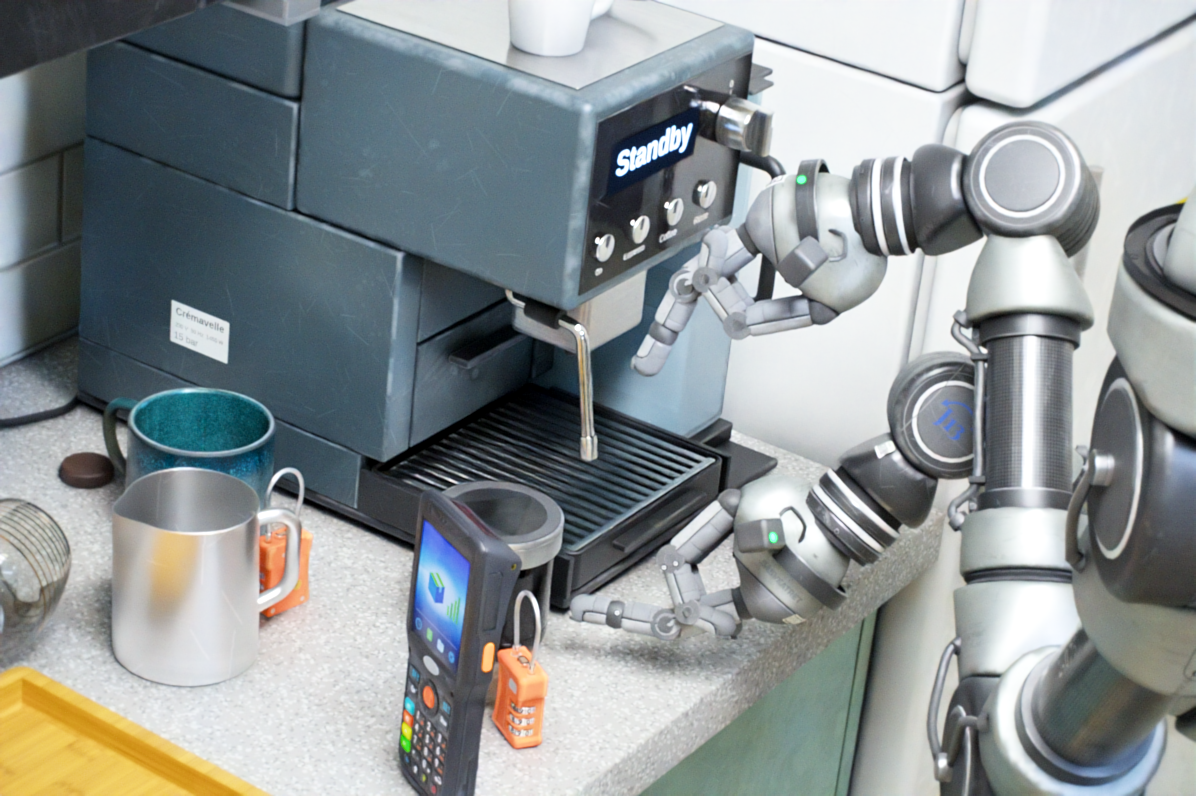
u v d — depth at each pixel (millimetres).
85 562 1968
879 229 1788
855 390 2178
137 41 2006
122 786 1734
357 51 1902
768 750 2119
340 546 2019
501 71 1852
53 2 1544
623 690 1893
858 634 2189
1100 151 2167
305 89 1937
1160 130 2258
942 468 1822
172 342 2078
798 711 2141
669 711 1876
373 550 2018
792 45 2115
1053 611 1685
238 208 2003
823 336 2178
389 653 1905
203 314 2052
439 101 1878
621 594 1998
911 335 2154
